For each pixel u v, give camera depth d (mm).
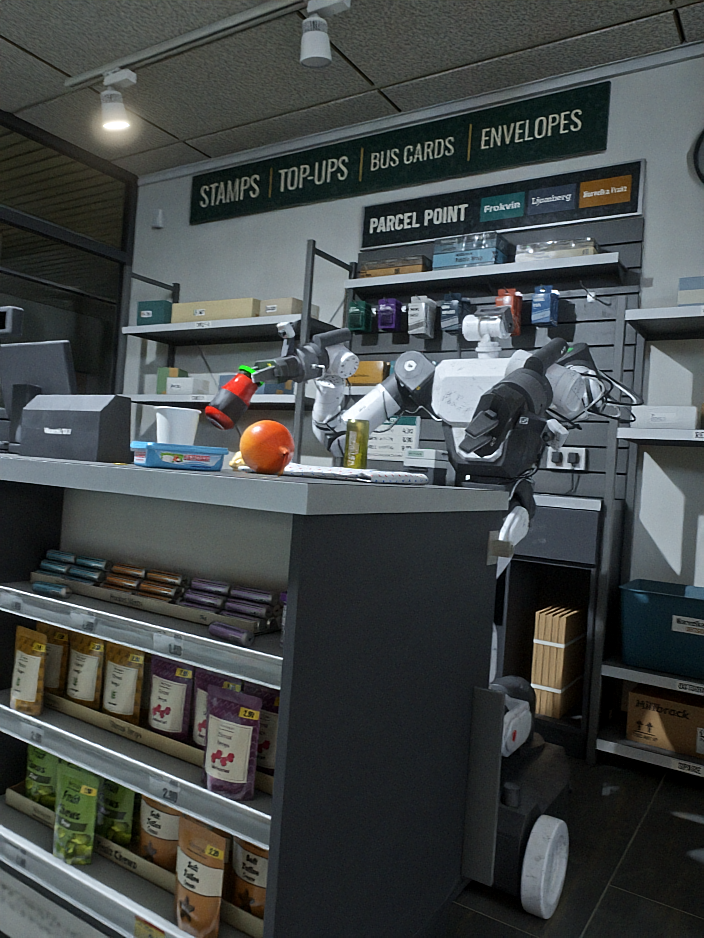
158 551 1322
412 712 1220
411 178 3287
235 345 3885
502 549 1467
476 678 1455
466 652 1404
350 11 2649
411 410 3255
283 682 929
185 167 4123
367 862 1116
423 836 1284
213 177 3974
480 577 1444
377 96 3232
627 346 2758
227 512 1234
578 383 1233
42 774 1336
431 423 3197
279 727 930
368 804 1109
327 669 992
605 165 2828
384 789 1150
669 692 2436
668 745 2333
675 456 2667
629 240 2771
